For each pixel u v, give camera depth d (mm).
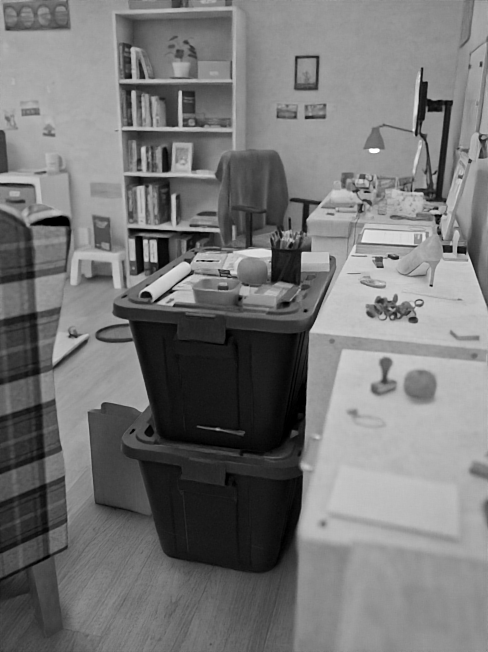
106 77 4235
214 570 1671
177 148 4114
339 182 3686
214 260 1802
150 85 4160
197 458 1487
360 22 3754
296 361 1541
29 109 4442
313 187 4133
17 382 1241
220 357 1409
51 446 1357
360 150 3987
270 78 3981
